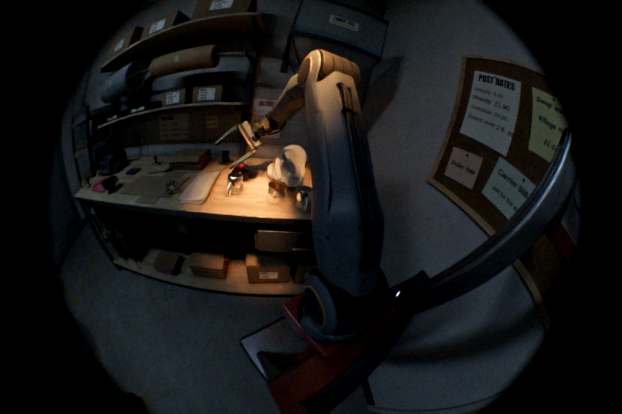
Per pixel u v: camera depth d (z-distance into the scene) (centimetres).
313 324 24.4
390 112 76.3
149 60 43.4
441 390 18.3
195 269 93.0
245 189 75.1
